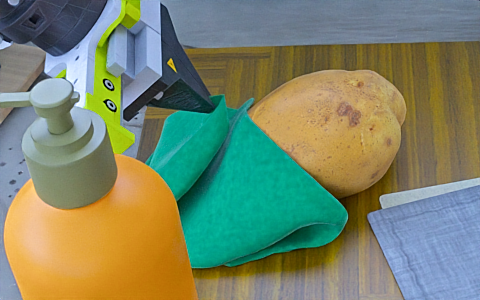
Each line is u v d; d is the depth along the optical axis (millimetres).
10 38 625
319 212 674
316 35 858
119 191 490
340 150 680
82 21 615
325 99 686
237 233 679
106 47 624
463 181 725
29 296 501
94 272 478
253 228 677
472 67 810
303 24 870
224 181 693
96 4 618
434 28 852
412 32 850
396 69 816
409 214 707
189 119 746
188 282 527
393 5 878
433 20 859
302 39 856
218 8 895
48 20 604
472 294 655
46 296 490
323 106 684
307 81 697
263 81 819
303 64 830
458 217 701
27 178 770
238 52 847
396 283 670
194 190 721
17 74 839
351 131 682
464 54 822
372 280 673
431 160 744
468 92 791
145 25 652
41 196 481
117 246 480
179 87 663
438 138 759
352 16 872
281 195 675
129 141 584
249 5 894
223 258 682
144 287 493
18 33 612
